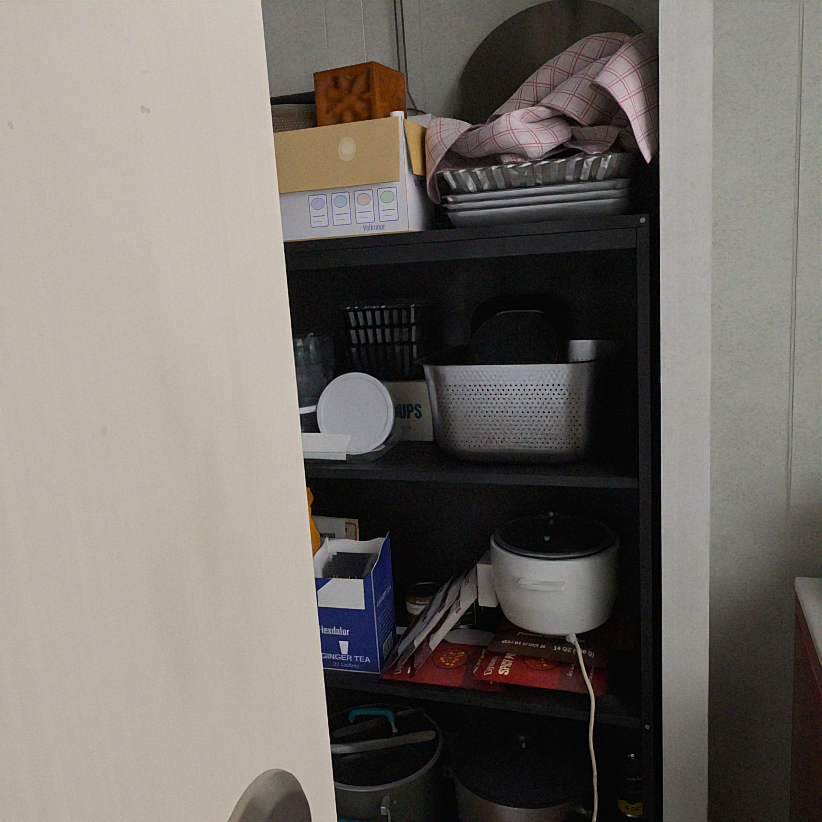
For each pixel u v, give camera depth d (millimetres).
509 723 1379
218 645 260
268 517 291
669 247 957
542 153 1025
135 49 220
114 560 212
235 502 270
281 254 301
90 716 203
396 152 1061
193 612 246
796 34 1140
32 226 185
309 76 1394
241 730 273
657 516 1307
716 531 1318
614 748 1437
